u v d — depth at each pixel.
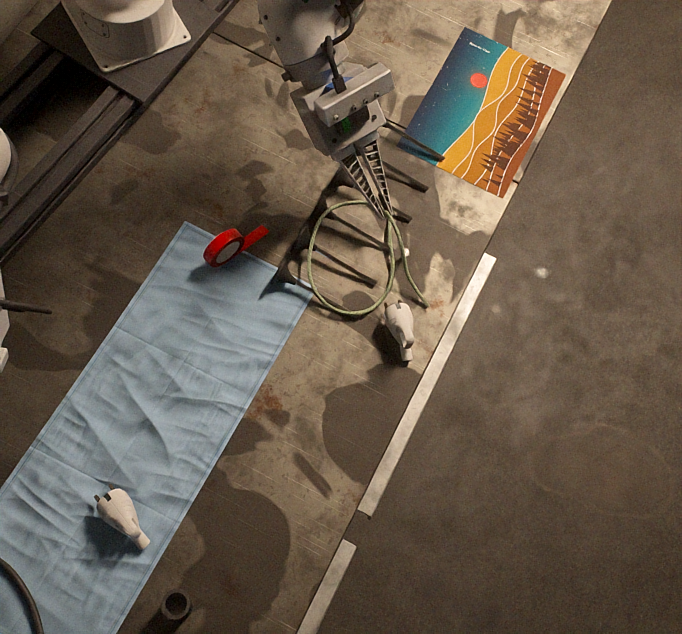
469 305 1.212
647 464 2.025
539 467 1.996
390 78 0.977
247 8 1.295
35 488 1.016
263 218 1.173
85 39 1.184
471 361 2.073
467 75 1.291
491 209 1.214
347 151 1.080
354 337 1.124
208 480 1.039
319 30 0.992
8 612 0.968
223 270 1.138
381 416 1.089
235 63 1.258
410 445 1.983
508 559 1.914
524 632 1.863
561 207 2.253
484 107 1.274
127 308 1.106
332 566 1.066
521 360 2.087
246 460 1.052
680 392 2.098
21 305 0.634
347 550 1.075
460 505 1.945
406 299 1.151
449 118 1.261
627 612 1.901
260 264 1.147
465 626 1.855
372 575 1.872
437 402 2.027
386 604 1.854
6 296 1.098
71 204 1.152
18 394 1.055
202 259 1.141
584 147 2.326
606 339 2.129
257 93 1.244
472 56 1.304
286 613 0.995
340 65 1.031
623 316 2.157
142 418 1.057
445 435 2.000
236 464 1.049
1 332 0.706
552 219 2.237
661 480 2.014
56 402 1.056
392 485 1.946
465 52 1.306
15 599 0.973
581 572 1.921
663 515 1.985
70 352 1.080
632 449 2.034
